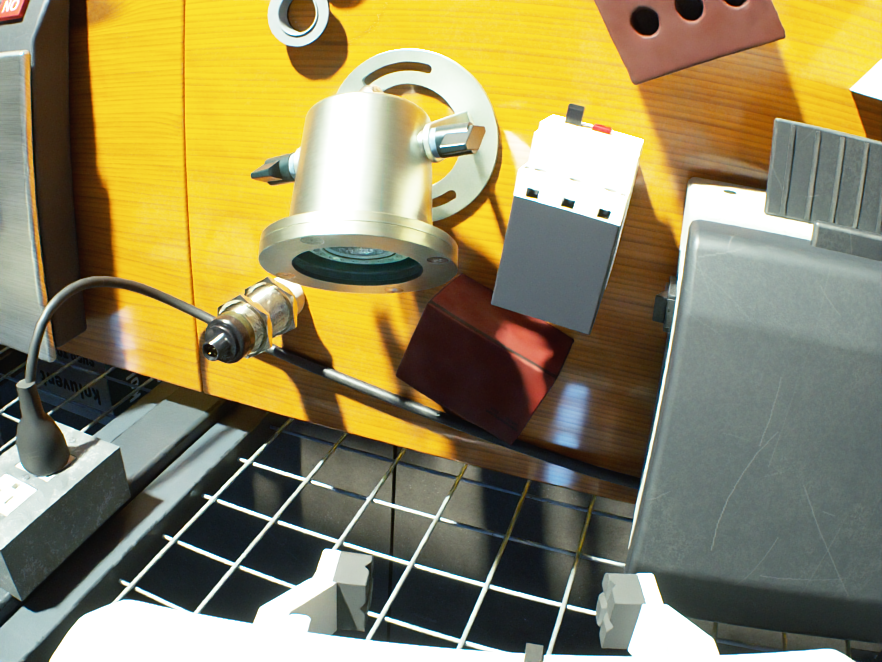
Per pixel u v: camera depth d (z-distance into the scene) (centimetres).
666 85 31.3
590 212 27.1
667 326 30.8
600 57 31.9
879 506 23.5
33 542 35.5
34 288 45.3
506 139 35.6
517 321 38.2
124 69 41.4
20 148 40.0
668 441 26.0
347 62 36.5
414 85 35.9
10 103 38.7
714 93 30.6
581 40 31.8
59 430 39.5
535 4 31.7
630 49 26.8
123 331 52.1
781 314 22.9
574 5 31.0
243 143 41.1
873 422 22.6
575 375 40.4
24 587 35.0
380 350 44.4
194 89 40.4
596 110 33.2
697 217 26.3
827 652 14.6
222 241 44.9
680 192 33.6
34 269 44.5
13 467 39.2
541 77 33.4
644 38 26.4
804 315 22.7
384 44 35.3
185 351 50.5
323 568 19.0
